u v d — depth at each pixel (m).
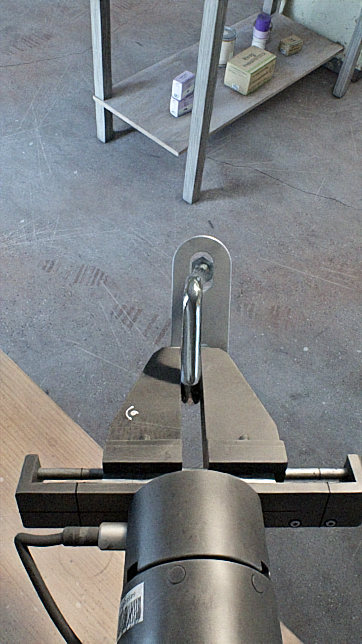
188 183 2.020
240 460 0.230
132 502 0.221
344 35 2.551
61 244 1.915
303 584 1.364
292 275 1.937
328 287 1.922
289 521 0.238
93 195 2.066
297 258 1.985
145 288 1.840
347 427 1.622
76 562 0.612
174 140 1.983
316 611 1.332
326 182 2.240
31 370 1.627
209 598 0.173
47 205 2.014
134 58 2.618
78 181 2.101
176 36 2.769
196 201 2.102
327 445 1.583
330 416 1.637
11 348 1.663
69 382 1.617
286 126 2.427
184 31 2.804
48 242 1.914
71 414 1.561
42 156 2.162
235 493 0.211
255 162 2.266
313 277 1.941
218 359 0.292
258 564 0.193
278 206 2.131
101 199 2.059
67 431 0.698
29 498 0.223
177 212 2.059
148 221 2.018
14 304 1.754
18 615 0.577
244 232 2.033
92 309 1.772
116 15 2.830
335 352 1.769
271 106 2.502
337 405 1.660
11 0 2.820
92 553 0.619
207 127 1.825
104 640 0.572
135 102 2.090
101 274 1.856
